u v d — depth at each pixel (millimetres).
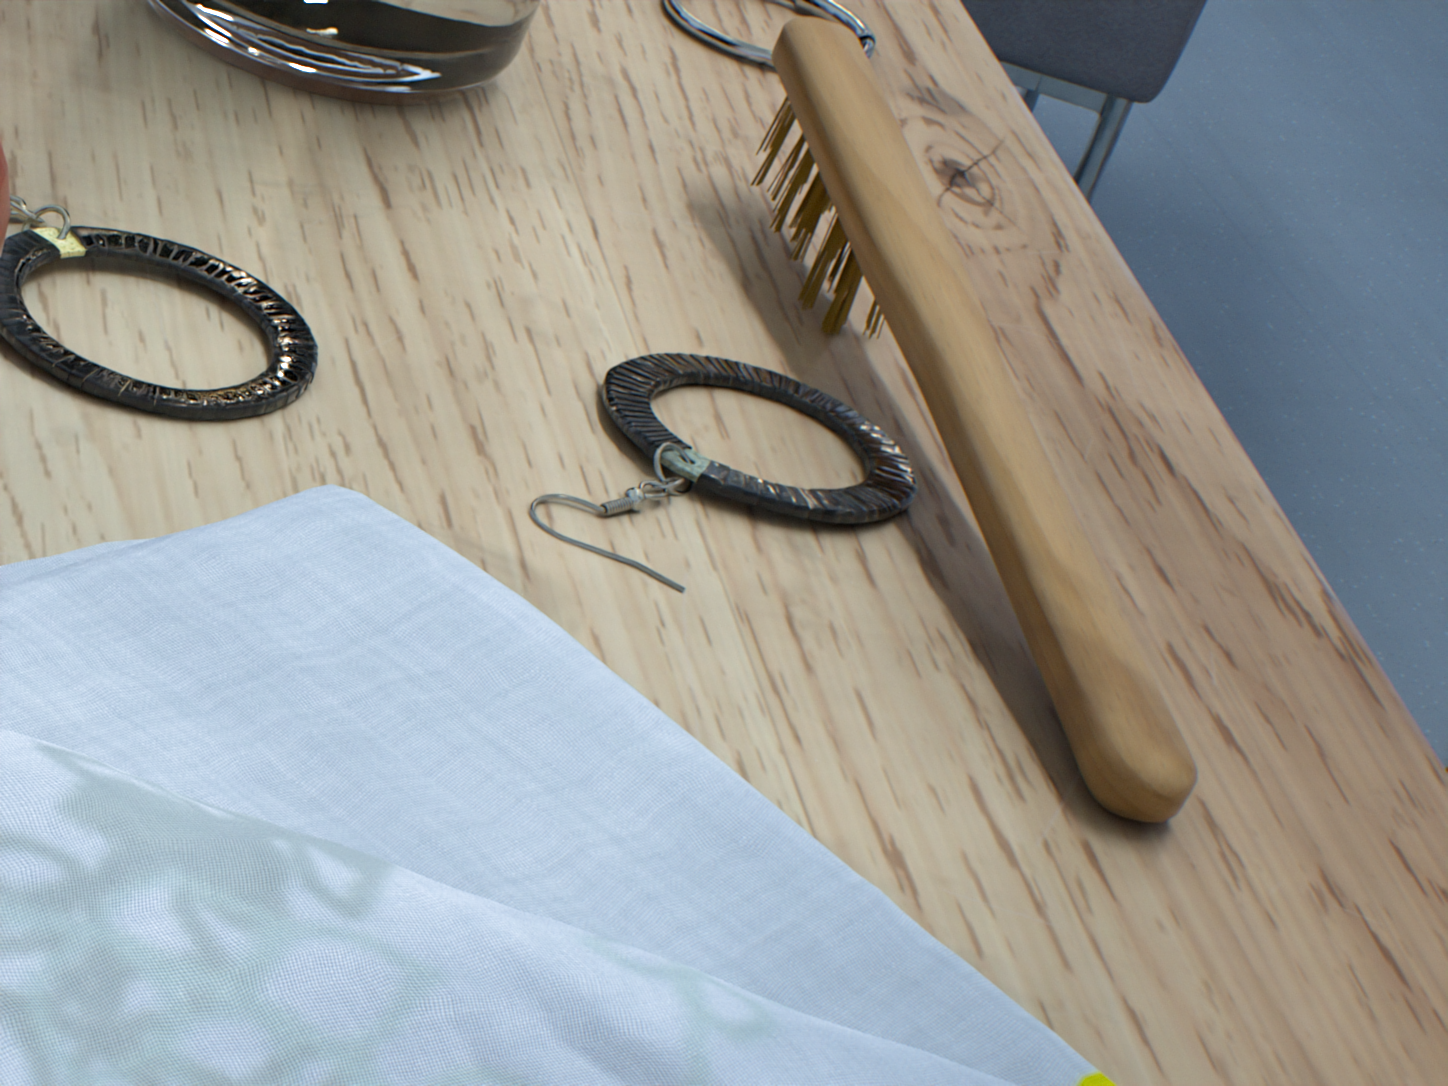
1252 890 397
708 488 445
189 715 352
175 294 460
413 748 356
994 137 576
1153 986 376
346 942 300
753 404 472
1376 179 3342
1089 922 384
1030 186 561
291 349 450
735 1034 301
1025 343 510
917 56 599
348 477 430
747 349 486
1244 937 389
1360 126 3458
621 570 426
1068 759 412
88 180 483
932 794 399
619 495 442
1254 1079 366
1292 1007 379
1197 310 2975
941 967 340
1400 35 3728
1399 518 2721
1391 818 418
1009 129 580
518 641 371
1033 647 421
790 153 517
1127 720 404
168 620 366
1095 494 473
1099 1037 366
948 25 616
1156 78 2447
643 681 405
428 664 368
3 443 417
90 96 507
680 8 585
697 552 434
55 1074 285
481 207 506
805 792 393
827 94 503
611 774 357
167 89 516
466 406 453
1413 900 403
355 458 434
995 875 388
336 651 367
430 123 527
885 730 408
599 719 363
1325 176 3317
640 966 307
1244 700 434
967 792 401
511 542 425
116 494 413
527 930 307
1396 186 3339
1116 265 542
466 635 371
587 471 445
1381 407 2892
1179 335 2921
